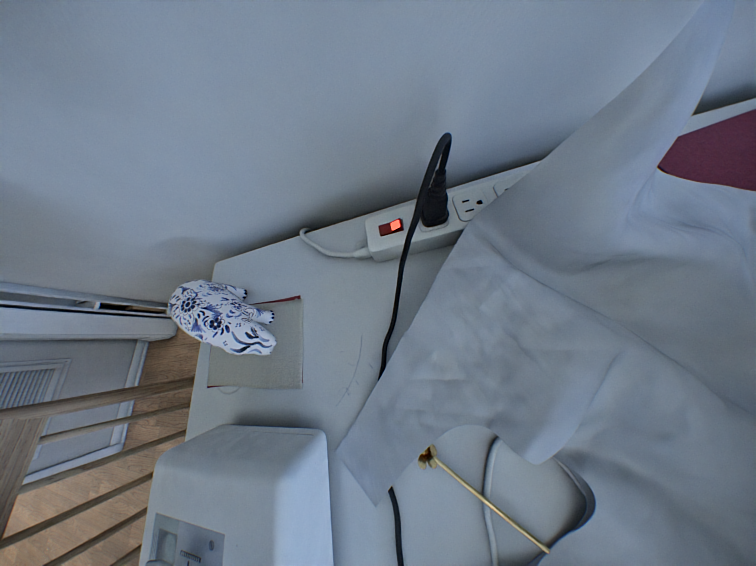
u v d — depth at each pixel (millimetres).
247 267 306
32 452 253
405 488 155
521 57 135
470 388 136
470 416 133
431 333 148
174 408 412
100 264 341
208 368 267
